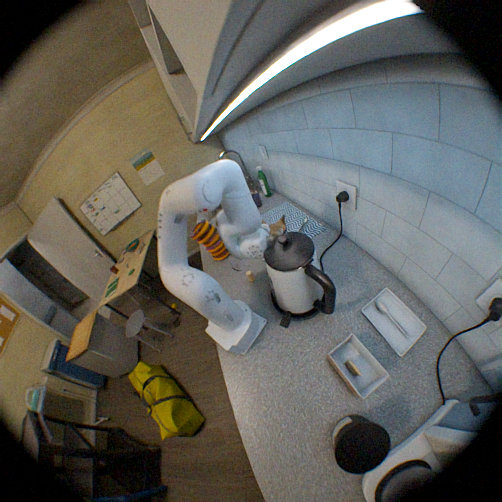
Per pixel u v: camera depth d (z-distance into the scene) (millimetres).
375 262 439
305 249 322
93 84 699
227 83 168
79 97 710
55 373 813
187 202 273
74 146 1123
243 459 570
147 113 1299
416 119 132
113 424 860
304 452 176
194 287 290
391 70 106
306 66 162
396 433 117
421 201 210
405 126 161
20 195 946
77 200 1495
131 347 1453
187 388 1112
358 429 127
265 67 118
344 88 220
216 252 722
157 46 330
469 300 132
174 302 1979
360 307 373
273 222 812
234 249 457
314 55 116
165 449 674
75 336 1078
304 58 125
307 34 53
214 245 689
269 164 903
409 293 319
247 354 412
